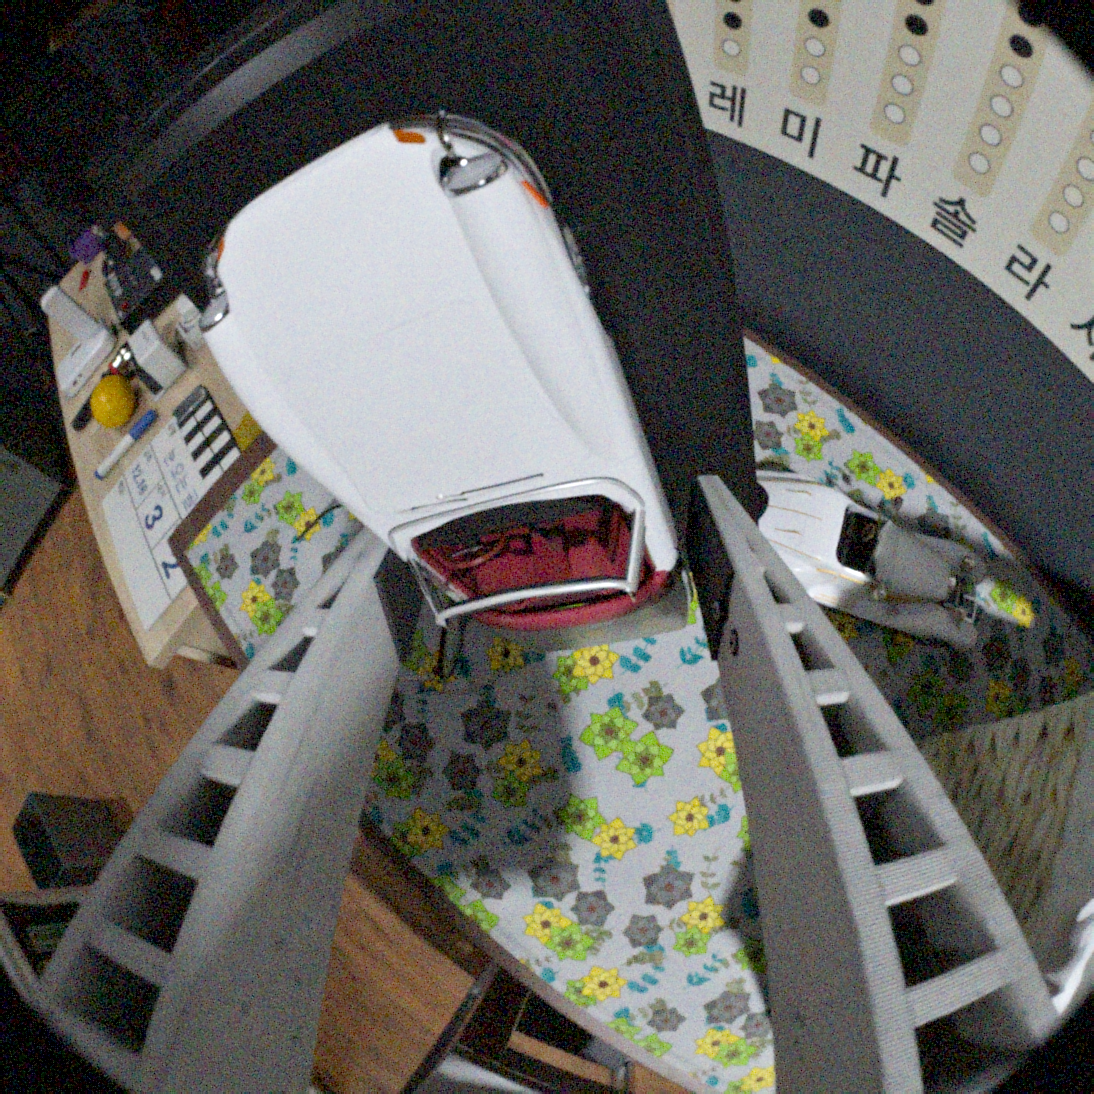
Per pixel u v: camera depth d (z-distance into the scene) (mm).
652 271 62
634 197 53
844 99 192
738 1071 209
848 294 311
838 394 370
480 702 324
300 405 50
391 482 61
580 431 55
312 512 384
